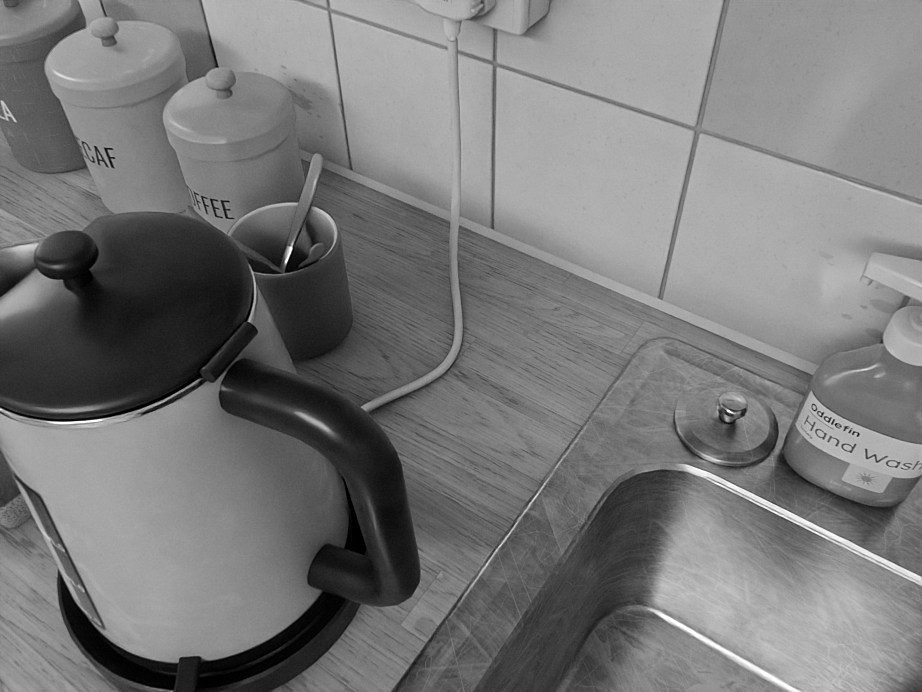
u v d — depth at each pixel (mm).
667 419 565
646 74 522
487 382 593
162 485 340
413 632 471
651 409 571
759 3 455
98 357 317
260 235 607
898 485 492
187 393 321
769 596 569
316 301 573
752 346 609
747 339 610
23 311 334
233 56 751
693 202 563
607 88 545
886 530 505
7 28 683
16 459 339
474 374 599
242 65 751
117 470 328
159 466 333
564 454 547
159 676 441
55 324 328
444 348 616
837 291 542
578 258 660
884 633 525
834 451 495
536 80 575
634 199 590
